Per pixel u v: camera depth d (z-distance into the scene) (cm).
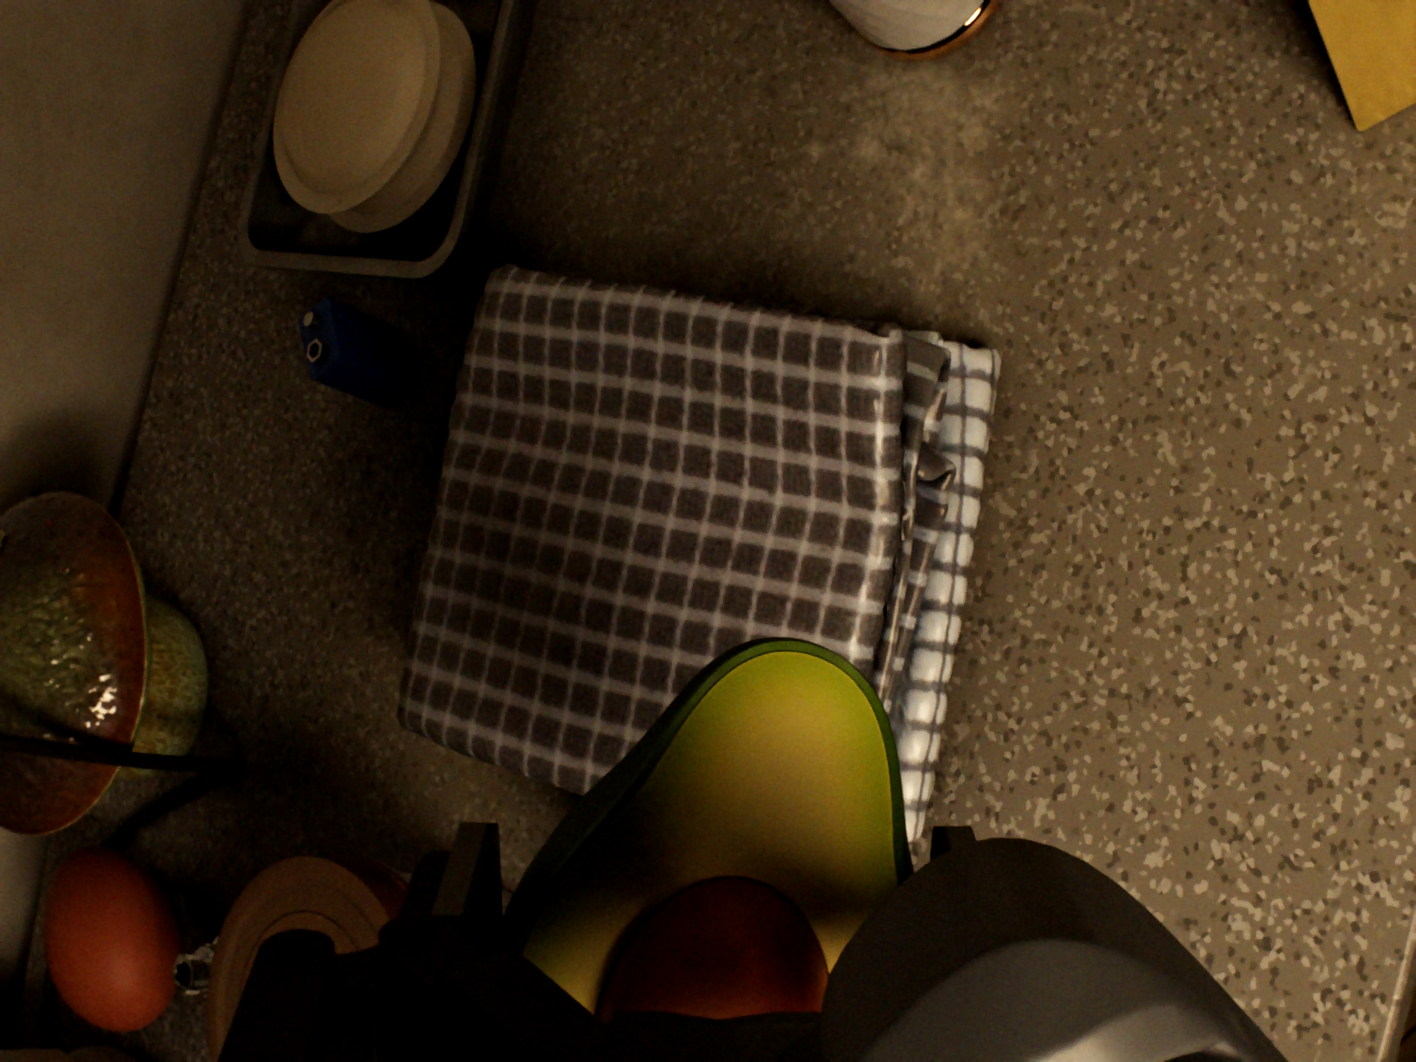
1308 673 44.1
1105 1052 9.7
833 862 27.9
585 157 60.8
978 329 51.3
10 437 69.4
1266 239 46.7
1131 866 45.9
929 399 45.6
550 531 50.1
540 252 61.2
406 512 62.6
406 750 60.7
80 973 60.5
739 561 47.2
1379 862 42.2
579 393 50.4
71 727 56.8
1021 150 51.4
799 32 56.7
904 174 53.5
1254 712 44.8
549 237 61.1
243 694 65.8
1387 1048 41.2
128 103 71.5
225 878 64.8
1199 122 48.4
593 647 48.7
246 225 66.0
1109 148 49.8
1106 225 49.5
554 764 48.9
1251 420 46.1
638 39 60.5
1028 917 10.3
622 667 48.3
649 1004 26.6
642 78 60.0
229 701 66.2
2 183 66.6
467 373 53.1
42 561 58.1
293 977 23.0
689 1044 21.8
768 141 56.6
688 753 27.8
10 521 60.2
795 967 27.0
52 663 56.8
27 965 71.2
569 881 27.8
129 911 61.7
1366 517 43.9
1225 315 47.0
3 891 72.7
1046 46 51.5
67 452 72.3
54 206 69.2
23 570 58.0
